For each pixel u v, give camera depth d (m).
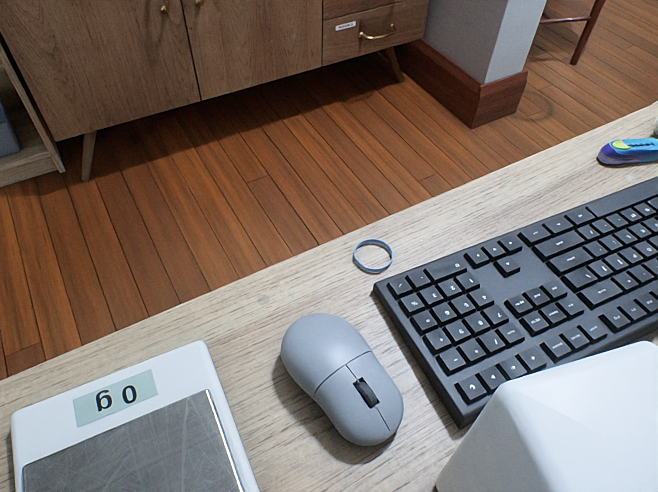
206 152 1.692
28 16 1.155
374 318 0.425
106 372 0.386
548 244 0.459
